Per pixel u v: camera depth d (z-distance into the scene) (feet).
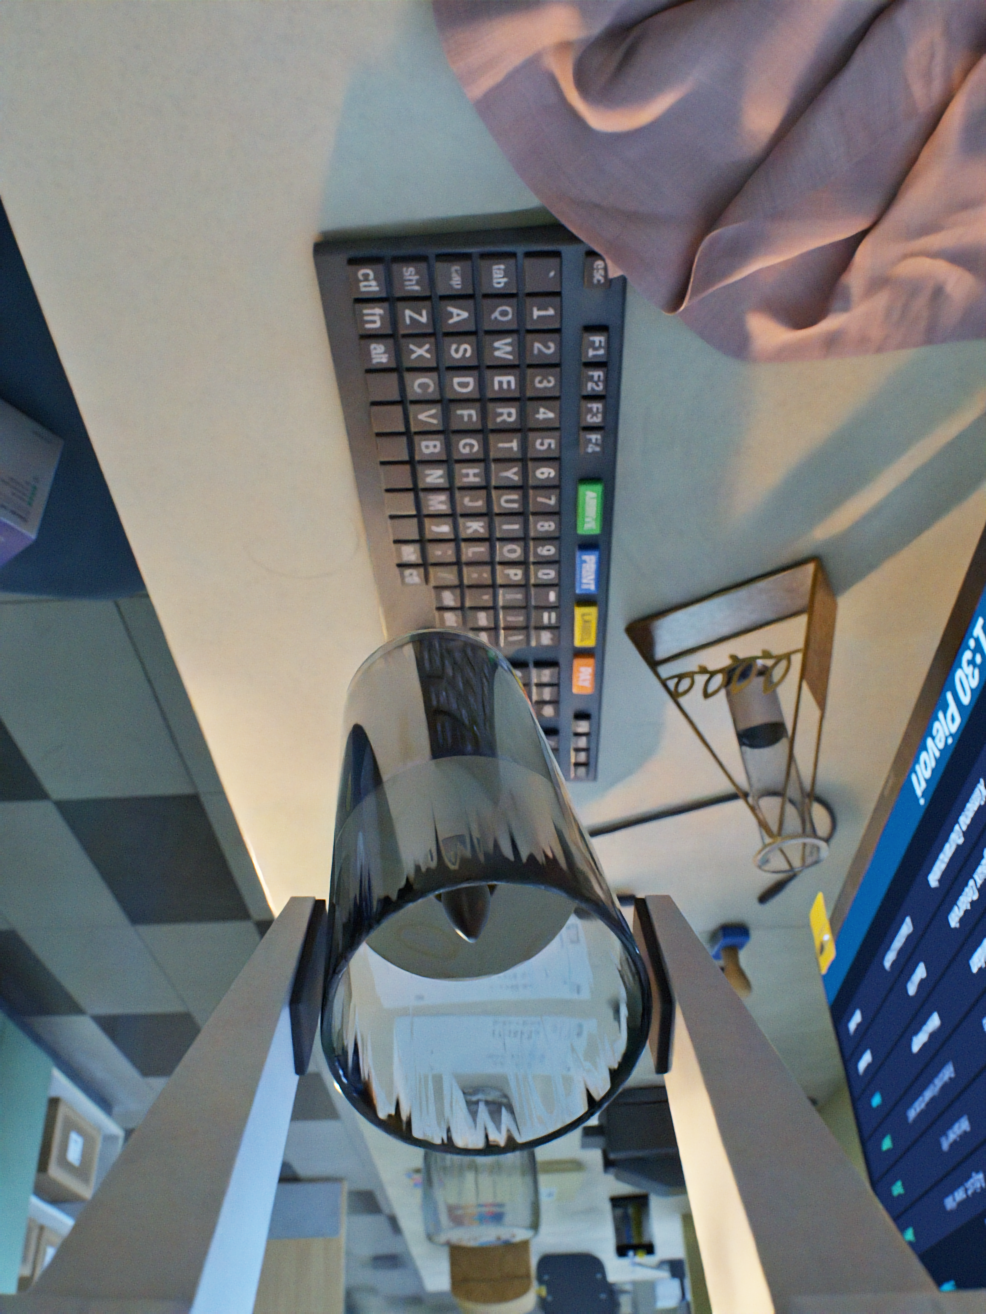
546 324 1.582
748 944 3.605
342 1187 16.063
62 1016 10.452
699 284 1.538
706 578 2.148
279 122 1.401
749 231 1.510
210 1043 0.517
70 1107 11.601
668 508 1.992
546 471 1.809
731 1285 0.427
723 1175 0.444
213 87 1.361
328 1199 15.952
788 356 1.722
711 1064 0.499
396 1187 6.231
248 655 2.280
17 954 9.257
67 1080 11.066
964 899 1.755
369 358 1.639
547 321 1.578
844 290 1.566
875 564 2.135
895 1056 2.184
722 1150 0.446
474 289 1.543
